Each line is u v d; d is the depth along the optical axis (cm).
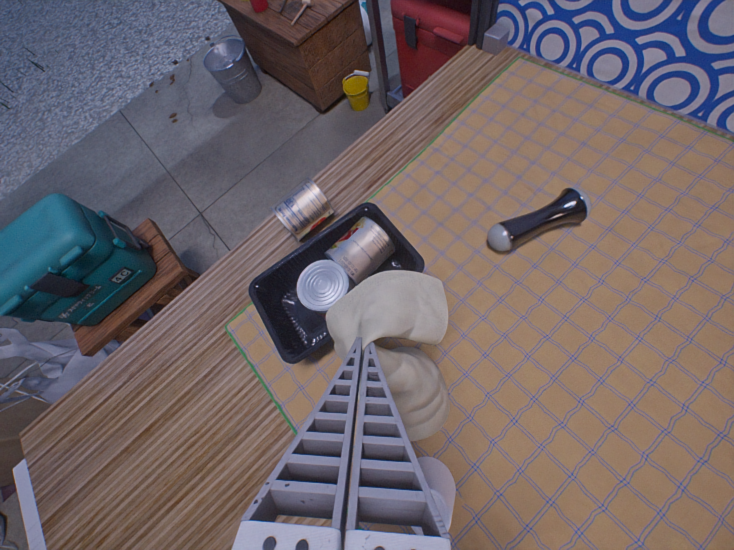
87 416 54.6
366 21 170.0
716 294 41.7
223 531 43.5
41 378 98.7
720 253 43.4
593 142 53.9
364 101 163.0
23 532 120.6
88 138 212.7
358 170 62.6
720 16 41.7
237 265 60.0
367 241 46.6
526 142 56.7
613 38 52.0
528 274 47.8
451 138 60.6
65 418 55.4
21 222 82.7
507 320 46.0
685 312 41.7
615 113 55.1
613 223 48.0
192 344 55.6
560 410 40.5
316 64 147.2
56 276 79.3
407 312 20.6
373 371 16.7
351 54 156.4
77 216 83.4
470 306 47.8
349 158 64.2
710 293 41.9
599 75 57.5
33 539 48.9
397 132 64.2
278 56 160.7
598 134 54.3
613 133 53.7
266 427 47.5
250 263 59.6
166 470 48.3
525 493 38.0
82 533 47.4
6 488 129.0
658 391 39.1
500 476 39.1
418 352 34.4
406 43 121.2
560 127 56.4
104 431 52.9
